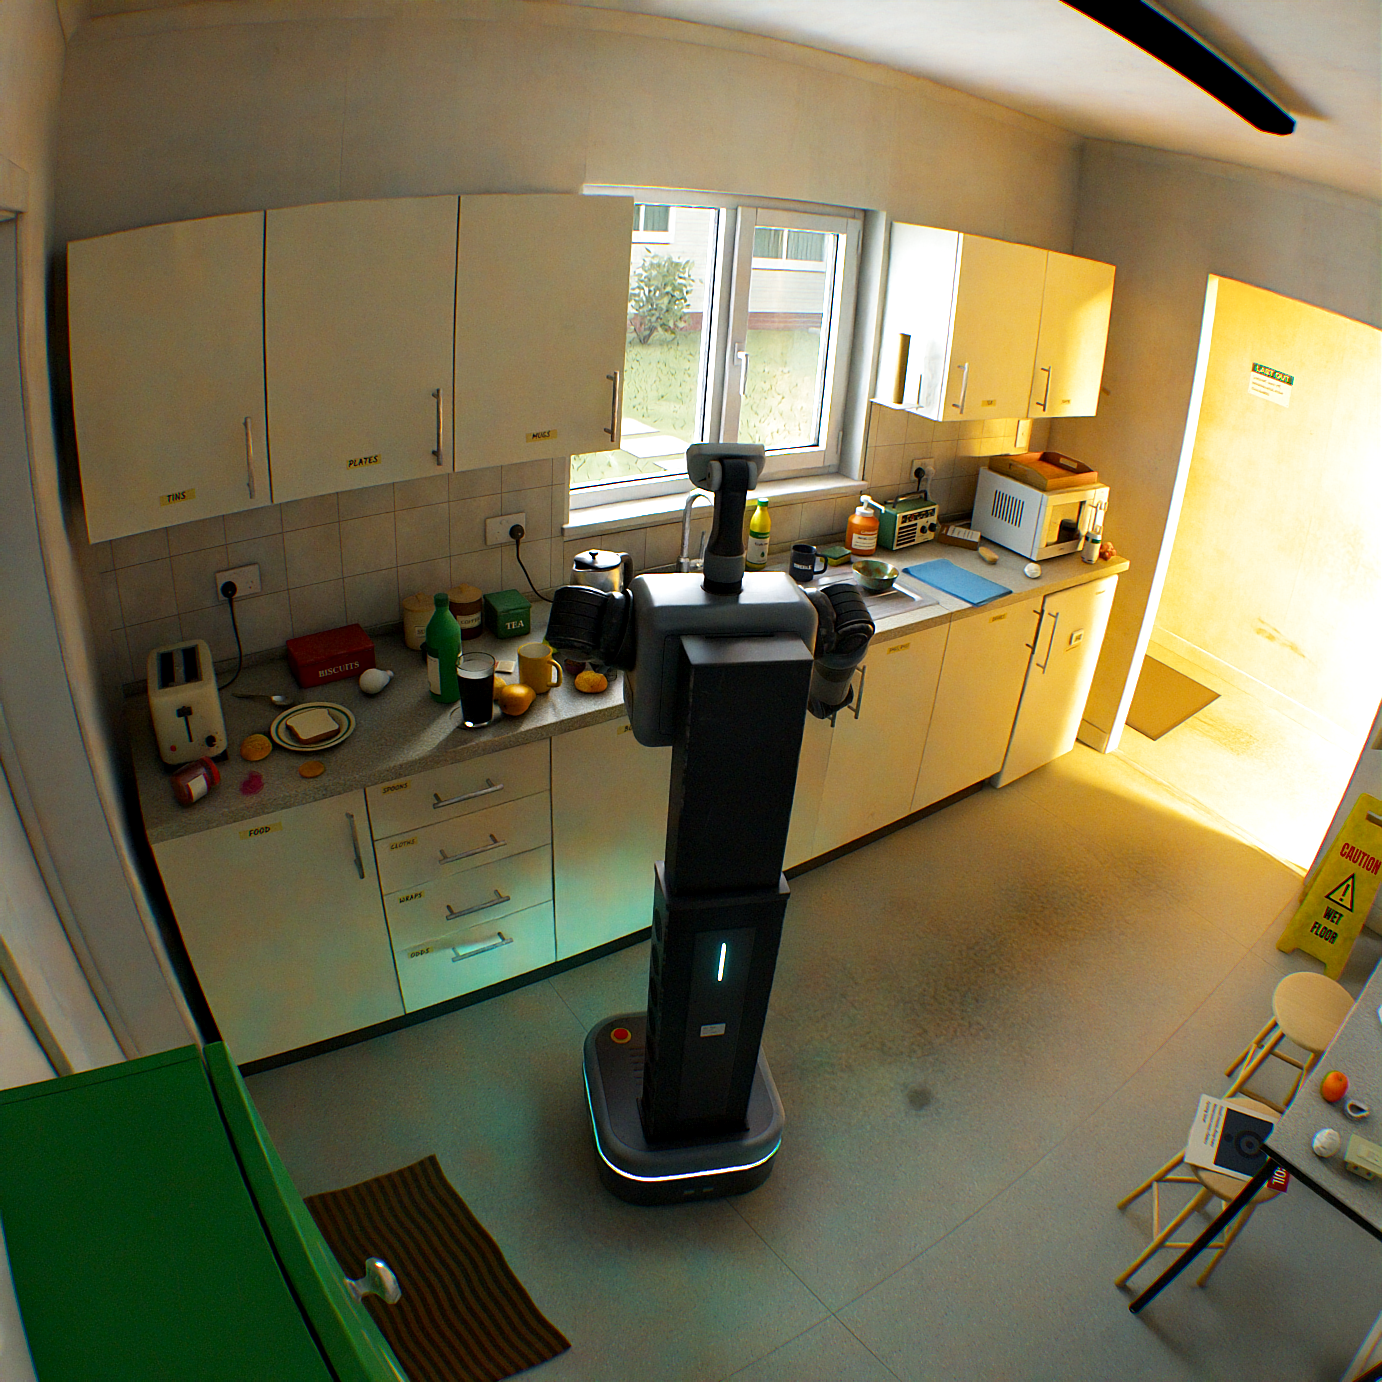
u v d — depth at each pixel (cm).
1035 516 317.8
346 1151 195.0
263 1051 201.7
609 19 196.9
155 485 162.7
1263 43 112.5
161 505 165.1
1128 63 164.7
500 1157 201.1
